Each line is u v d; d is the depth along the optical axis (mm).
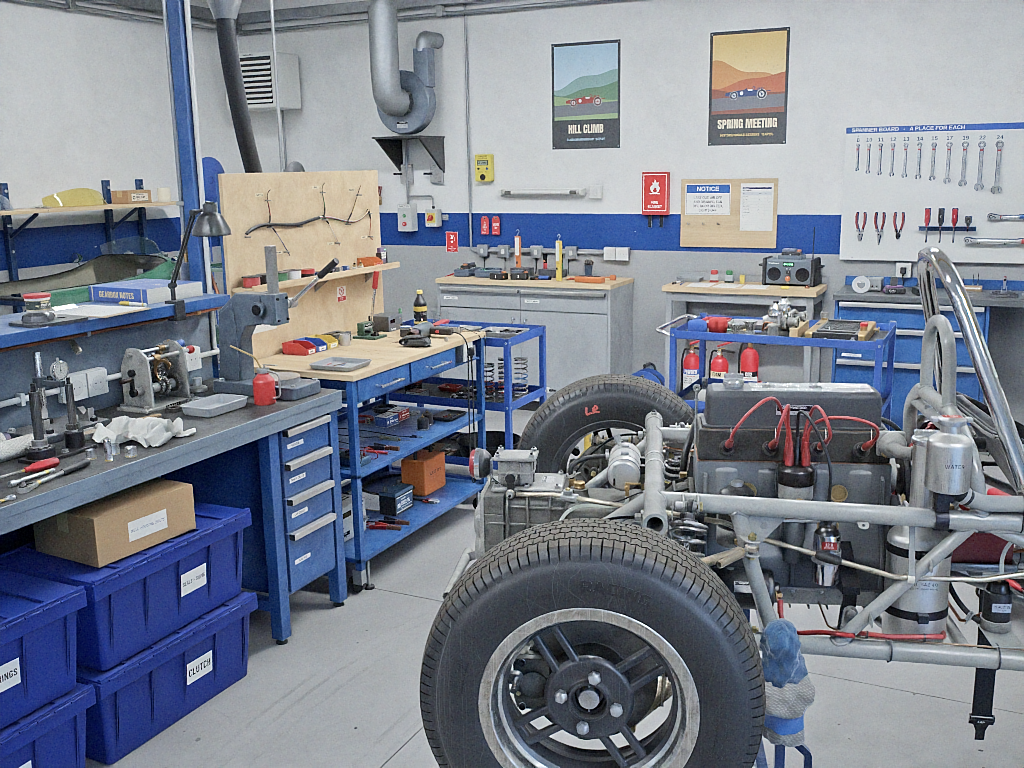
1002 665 1990
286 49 7871
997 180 5860
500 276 6981
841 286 6411
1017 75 5767
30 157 6441
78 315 3390
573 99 6936
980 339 1993
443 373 7294
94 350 3544
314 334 4584
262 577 3704
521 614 1665
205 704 3268
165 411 3531
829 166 6302
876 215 6192
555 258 7227
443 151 7432
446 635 1697
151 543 3027
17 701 2623
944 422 1882
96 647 2865
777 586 2135
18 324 3228
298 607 3976
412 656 3562
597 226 7043
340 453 4157
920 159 6041
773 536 2203
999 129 5830
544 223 7212
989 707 2667
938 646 2026
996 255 5964
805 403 2175
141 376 3517
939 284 6141
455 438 5627
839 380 6064
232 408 3515
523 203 7252
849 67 6142
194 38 7628
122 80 7050
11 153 6317
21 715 2641
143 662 2968
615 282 6737
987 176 5904
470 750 1728
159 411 3532
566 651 1715
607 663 1709
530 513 2280
